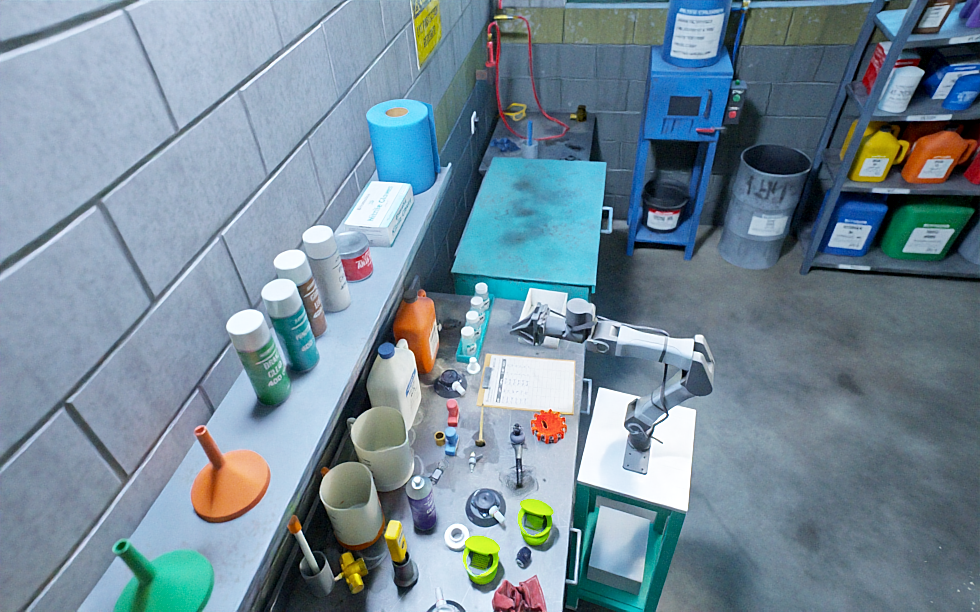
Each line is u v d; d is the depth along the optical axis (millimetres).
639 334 1508
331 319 1349
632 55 3485
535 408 1887
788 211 3477
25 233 764
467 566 1468
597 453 1747
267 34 1235
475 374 2013
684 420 1819
